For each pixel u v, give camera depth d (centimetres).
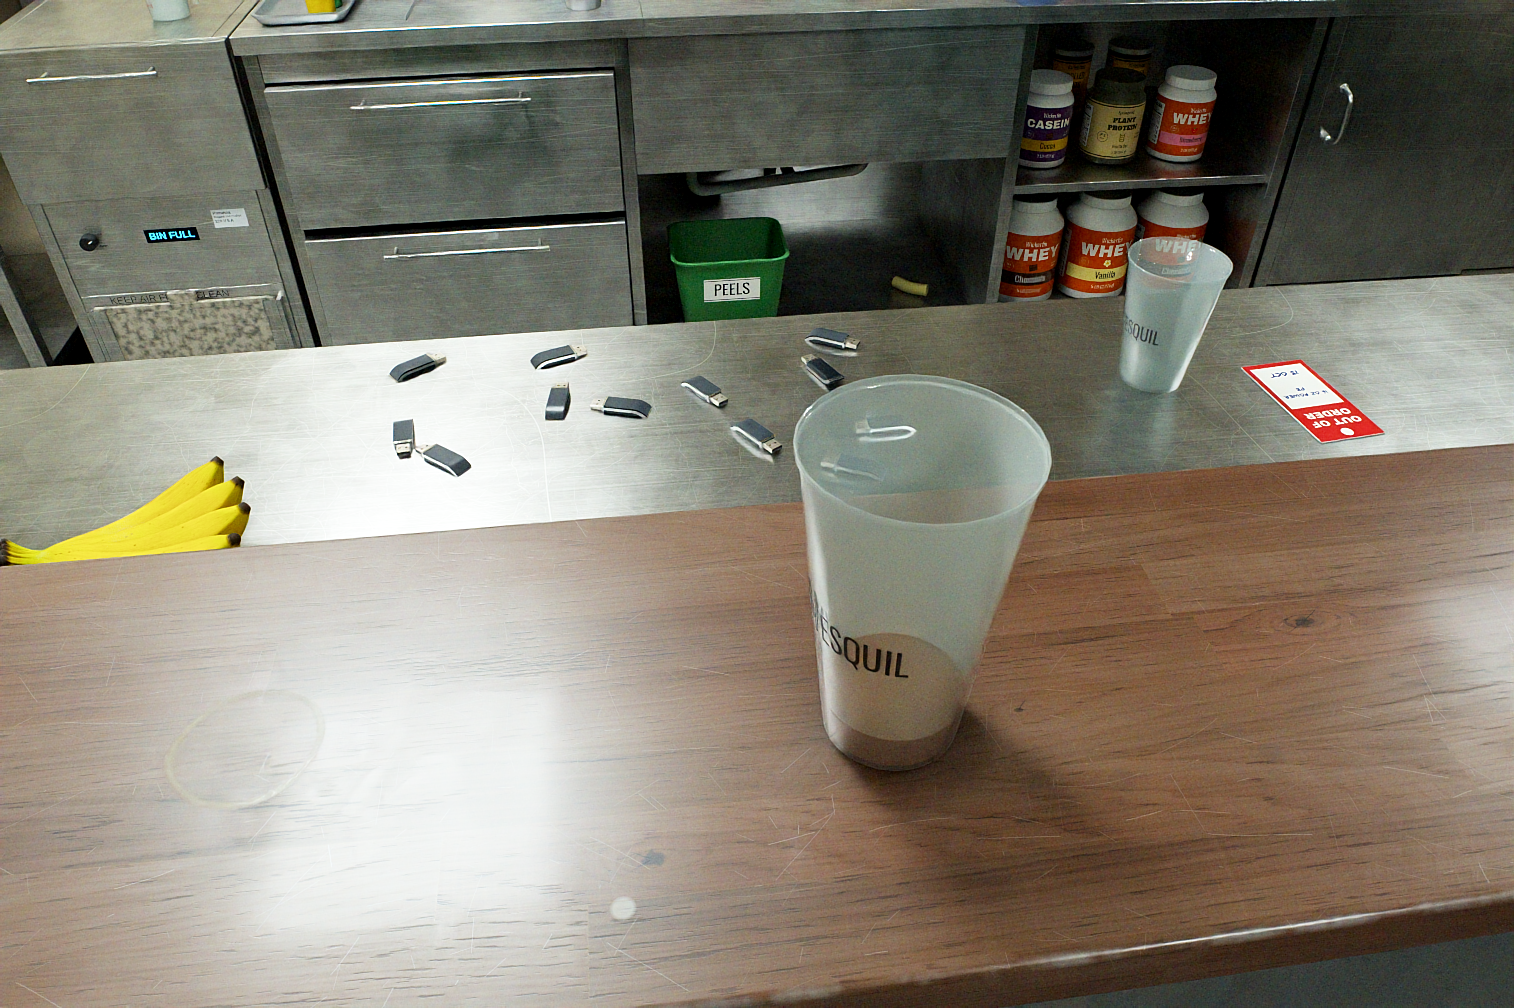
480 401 104.9
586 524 62.9
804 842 46.6
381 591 58.5
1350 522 63.1
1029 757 50.1
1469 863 45.7
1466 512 63.9
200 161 221.0
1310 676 53.9
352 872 45.4
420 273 233.3
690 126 223.1
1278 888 44.8
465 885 45.0
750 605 57.8
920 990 42.2
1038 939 43.2
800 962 42.4
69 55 205.0
